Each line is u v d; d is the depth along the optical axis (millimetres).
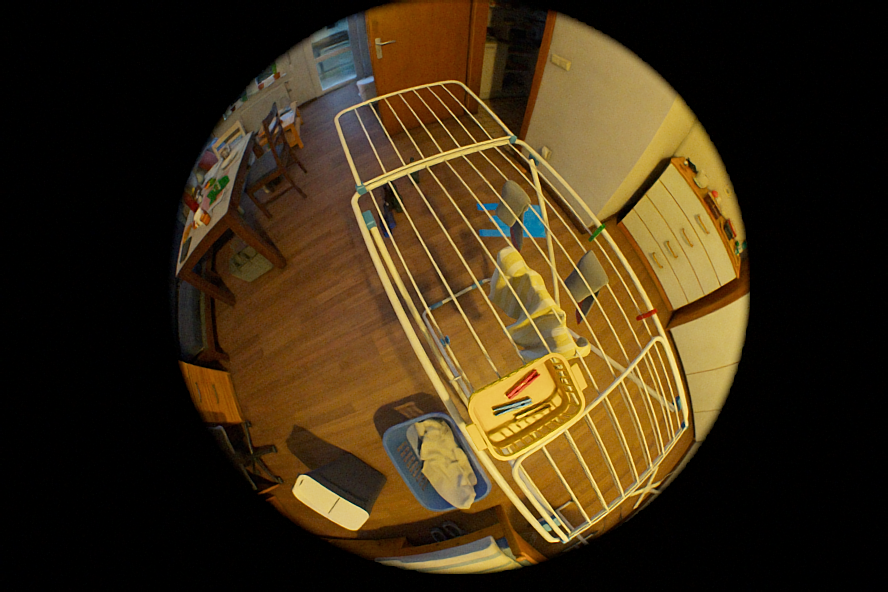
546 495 954
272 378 1142
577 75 795
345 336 1284
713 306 848
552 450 1080
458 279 1430
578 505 279
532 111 1316
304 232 1521
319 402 1130
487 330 1332
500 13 1191
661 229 1207
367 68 2443
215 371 896
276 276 1392
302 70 1746
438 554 524
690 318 1077
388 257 580
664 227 1172
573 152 1249
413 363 1254
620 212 1664
